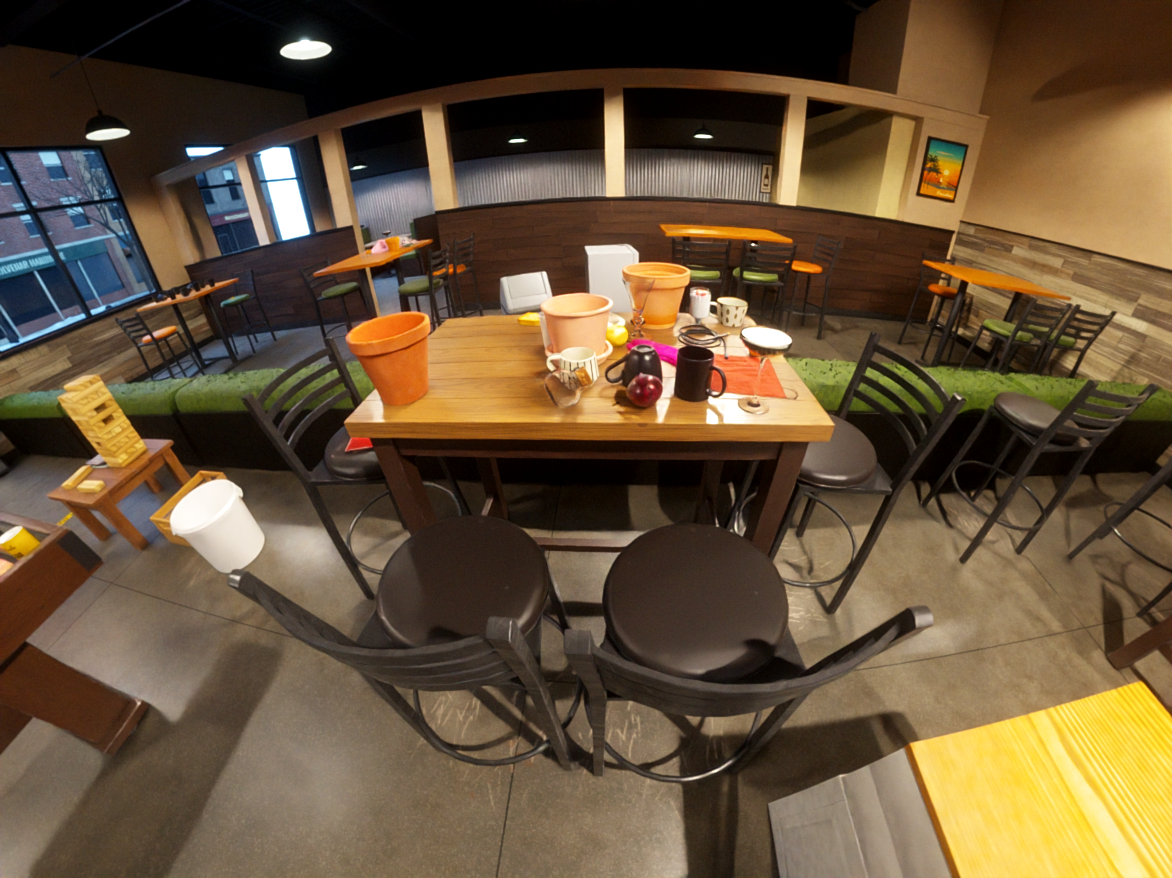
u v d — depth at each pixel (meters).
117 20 2.708
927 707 1.056
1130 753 0.349
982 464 1.700
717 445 0.858
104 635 1.235
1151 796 0.298
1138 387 1.698
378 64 5.708
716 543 0.878
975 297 3.630
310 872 0.734
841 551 1.694
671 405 0.840
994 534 1.643
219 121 4.559
